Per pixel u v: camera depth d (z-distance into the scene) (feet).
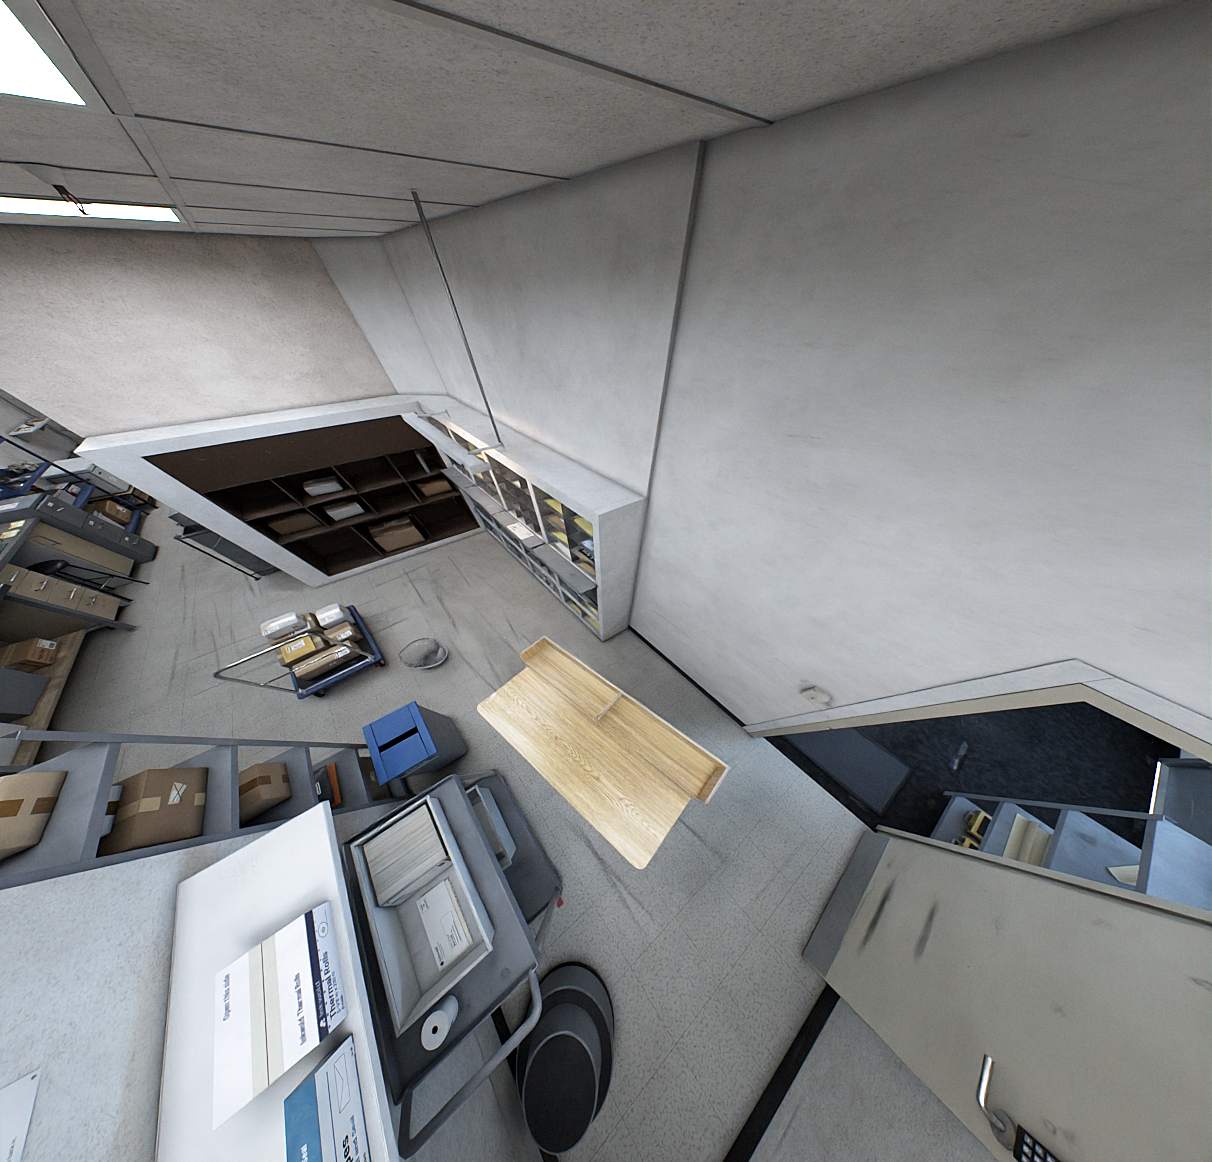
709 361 2.835
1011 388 1.696
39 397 5.976
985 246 1.506
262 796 4.121
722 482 3.551
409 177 2.684
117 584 11.029
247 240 5.973
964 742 7.281
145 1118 1.914
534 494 5.944
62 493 11.668
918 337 1.833
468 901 3.565
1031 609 2.190
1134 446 1.528
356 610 9.655
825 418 2.427
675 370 3.146
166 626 9.776
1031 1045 2.781
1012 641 2.388
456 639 9.400
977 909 3.844
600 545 5.029
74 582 10.367
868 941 4.432
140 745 7.270
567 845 5.968
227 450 7.199
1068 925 3.204
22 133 1.868
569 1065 3.743
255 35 1.128
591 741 5.382
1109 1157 2.186
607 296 3.150
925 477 2.190
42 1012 1.869
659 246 2.519
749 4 1.007
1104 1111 2.325
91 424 6.526
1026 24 1.089
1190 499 1.502
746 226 2.103
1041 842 5.122
